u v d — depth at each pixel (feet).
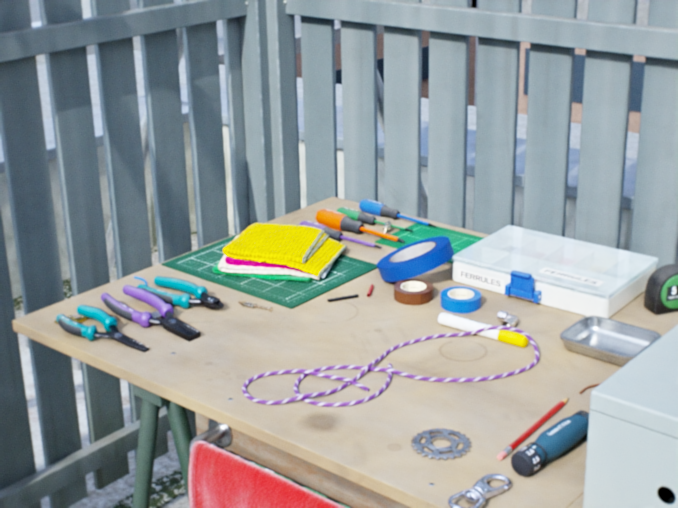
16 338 7.364
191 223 14.377
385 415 4.571
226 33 8.231
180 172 8.168
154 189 8.049
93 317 5.441
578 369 4.918
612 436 3.703
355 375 4.908
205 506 4.562
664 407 3.594
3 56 6.714
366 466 4.212
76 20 7.120
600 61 6.789
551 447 4.164
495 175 7.538
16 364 7.411
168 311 5.475
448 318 5.335
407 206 8.124
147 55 7.690
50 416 7.732
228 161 13.963
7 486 7.577
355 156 8.313
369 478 4.153
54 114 7.227
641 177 6.834
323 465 4.304
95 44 7.374
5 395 7.397
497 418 4.529
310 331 5.343
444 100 7.634
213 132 8.337
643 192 6.855
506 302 5.617
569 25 6.745
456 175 7.752
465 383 4.817
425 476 4.139
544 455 4.141
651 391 3.696
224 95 14.576
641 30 6.455
